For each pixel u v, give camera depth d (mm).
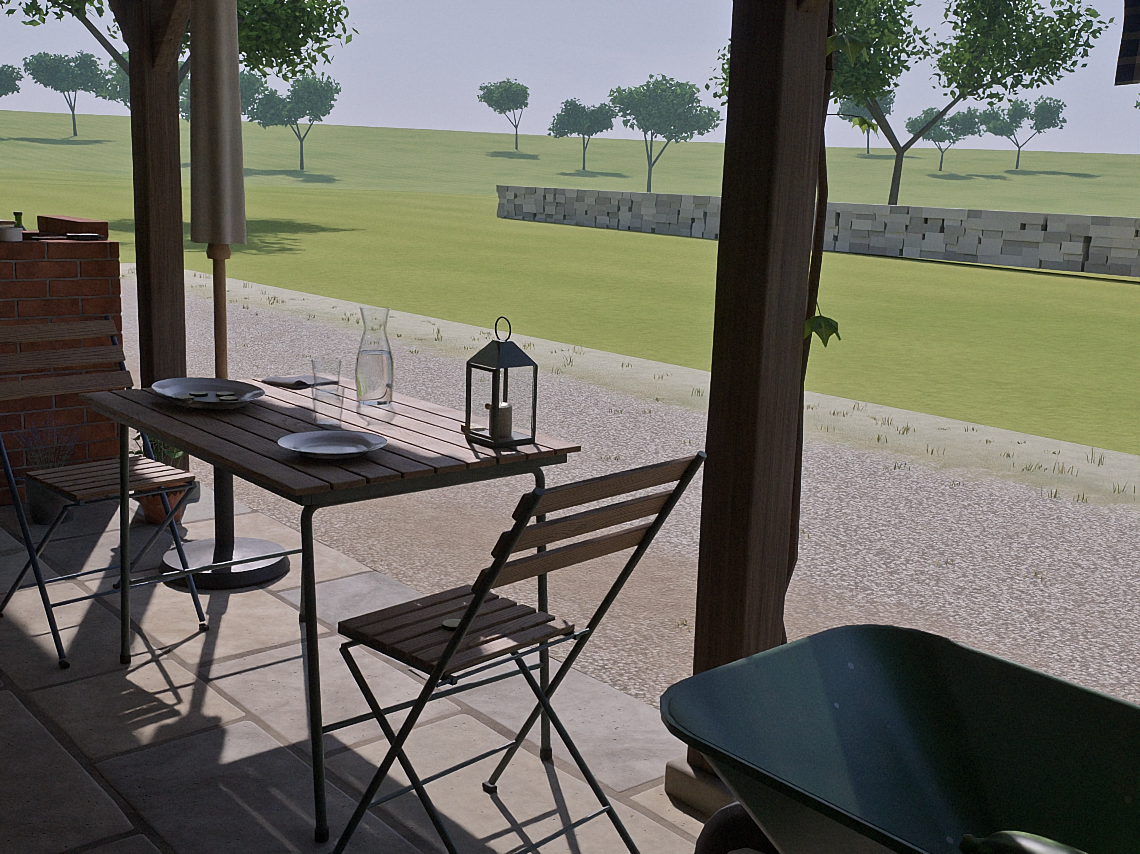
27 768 2610
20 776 2575
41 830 2372
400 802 2530
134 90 4431
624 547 2174
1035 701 1847
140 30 4338
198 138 3595
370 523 4515
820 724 1850
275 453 2449
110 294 4654
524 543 1905
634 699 3075
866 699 1934
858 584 4034
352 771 2652
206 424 2694
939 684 1956
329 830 2413
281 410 2879
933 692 1955
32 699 2944
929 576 4145
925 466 5794
